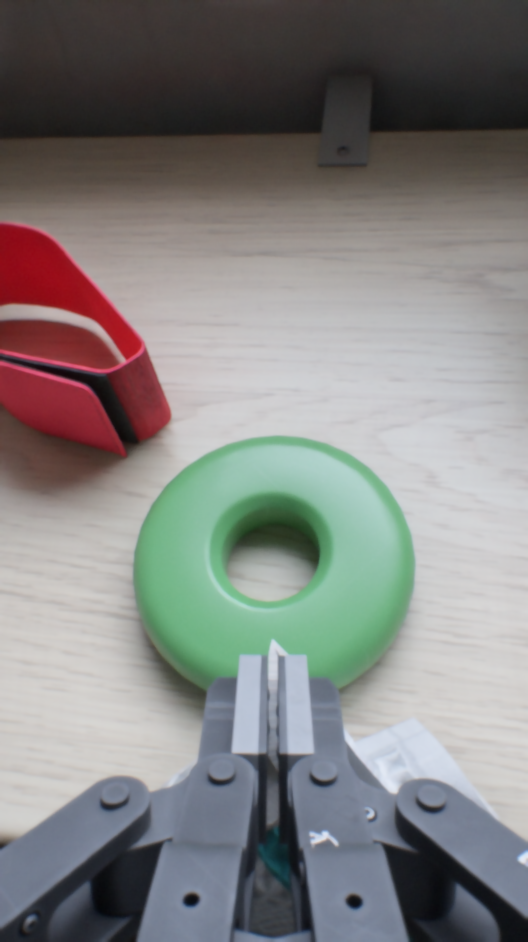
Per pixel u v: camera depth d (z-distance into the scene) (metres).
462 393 0.284
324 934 0.095
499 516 0.257
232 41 0.385
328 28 0.373
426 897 0.122
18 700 0.241
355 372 0.295
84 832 0.118
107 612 0.253
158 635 0.228
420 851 0.119
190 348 0.310
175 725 0.232
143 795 0.125
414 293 0.312
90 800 0.124
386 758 0.208
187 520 0.245
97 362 0.311
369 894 0.101
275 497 0.247
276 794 0.162
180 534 0.242
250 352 0.305
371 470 0.252
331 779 0.127
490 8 0.357
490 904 0.108
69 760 0.229
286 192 0.353
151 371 0.259
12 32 0.395
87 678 0.242
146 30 0.385
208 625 0.225
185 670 0.223
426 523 0.258
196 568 0.235
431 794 0.124
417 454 0.272
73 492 0.279
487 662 0.232
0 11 0.385
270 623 0.224
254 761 0.138
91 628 0.251
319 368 0.297
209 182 0.363
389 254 0.325
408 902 0.124
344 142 0.365
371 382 0.291
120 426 0.275
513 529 0.254
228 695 0.161
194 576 0.234
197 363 0.305
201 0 0.368
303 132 0.429
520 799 0.211
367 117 0.373
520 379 0.285
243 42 0.385
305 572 0.253
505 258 0.317
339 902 0.100
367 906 0.099
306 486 0.247
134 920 0.125
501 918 0.107
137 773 0.225
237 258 0.334
